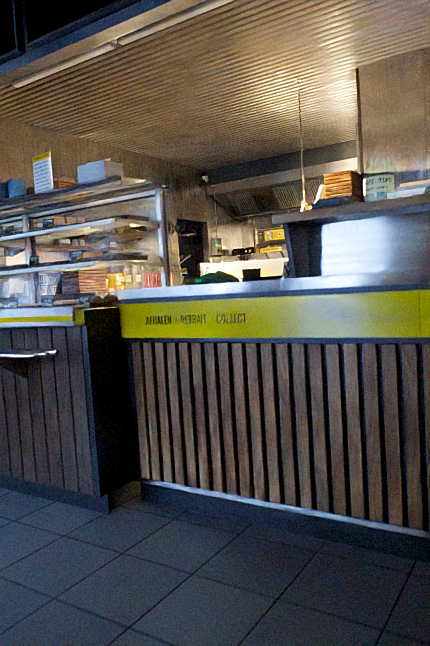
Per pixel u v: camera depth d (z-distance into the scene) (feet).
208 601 5.050
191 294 6.564
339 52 15.630
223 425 6.488
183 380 6.759
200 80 17.148
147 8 7.941
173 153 26.031
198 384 6.637
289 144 25.726
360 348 5.537
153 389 7.044
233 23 13.510
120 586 5.404
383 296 5.309
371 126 16.793
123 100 18.416
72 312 6.607
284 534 6.295
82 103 18.501
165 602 5.078
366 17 13.650
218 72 16.528
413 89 16.029
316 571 5.451
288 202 31.033
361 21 13.822
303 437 5.918
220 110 20.125
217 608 4.931
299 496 6.077
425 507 5.322
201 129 22.373
